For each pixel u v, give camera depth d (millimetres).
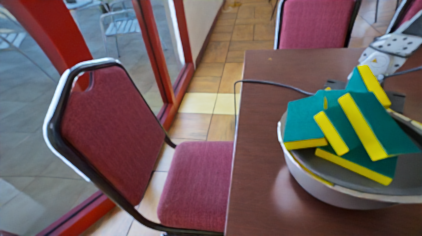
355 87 463
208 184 817
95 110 619
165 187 842
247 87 791
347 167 379
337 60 873
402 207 437
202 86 2205
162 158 1550
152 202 1304
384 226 413
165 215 758
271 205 457
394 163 356
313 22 1170
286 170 517
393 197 327
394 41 527
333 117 347
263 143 586
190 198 785
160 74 1667
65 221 1148
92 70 665
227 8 4141
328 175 374
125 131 724
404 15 1126
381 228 411
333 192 372
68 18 774
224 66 2475
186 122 1815
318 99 420
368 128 338
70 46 799
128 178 701
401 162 382
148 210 1269
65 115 547
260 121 651
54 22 742
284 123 451
